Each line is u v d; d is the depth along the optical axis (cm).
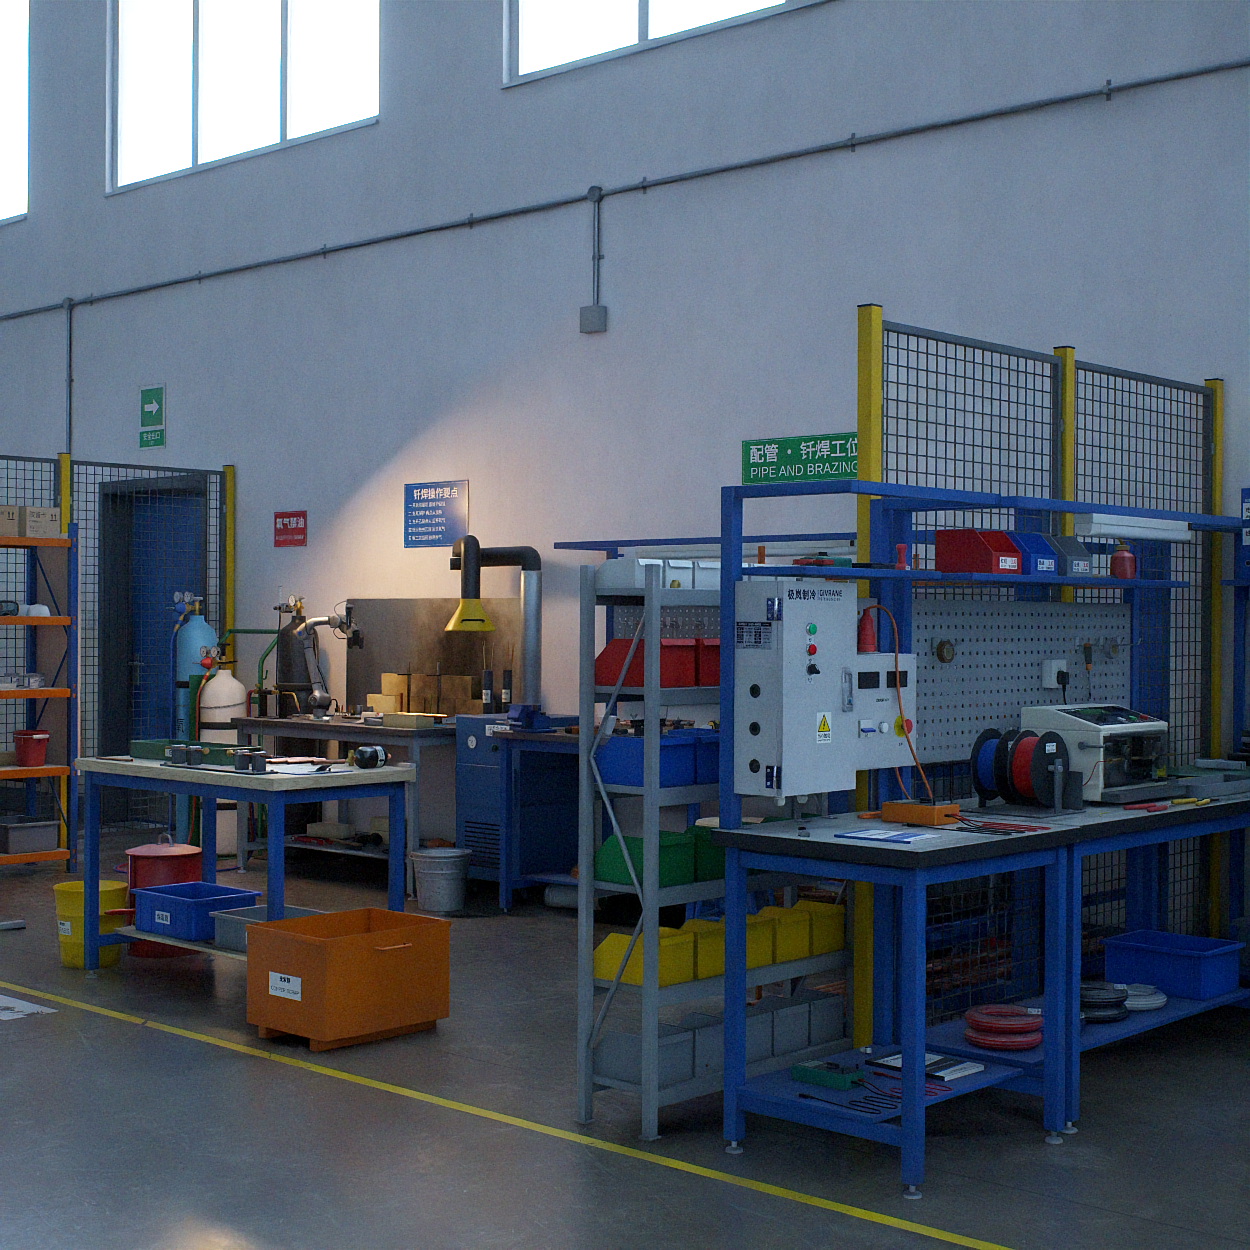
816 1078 467.8
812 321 816.9
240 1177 444.1
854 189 801.7
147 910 689.5
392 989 587.9
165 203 1152.8
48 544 959.5
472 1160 459.3
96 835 688.9
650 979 477.6
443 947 603.3
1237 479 685.5
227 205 1109.1
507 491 946.9
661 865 484.1
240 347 1100.2
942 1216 417.9
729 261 848.6
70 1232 403.5
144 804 1203.0
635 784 487.0
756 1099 462.2
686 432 866.0
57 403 1237.8
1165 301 704.7
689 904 766.1
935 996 642.5
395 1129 486.8
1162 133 705.5
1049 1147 473.2
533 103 934.2
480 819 882.4
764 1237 403.1
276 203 1076.8
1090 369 619.6
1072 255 731.2
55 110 1239.8
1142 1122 497.3
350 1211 419.2
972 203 761.9
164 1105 509.2
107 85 1198.7
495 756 875.5
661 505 876.4
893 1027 541.7
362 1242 398.4
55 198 1239.7
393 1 1006.9
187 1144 471.7
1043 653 577.5
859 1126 441.2
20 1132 481.6
